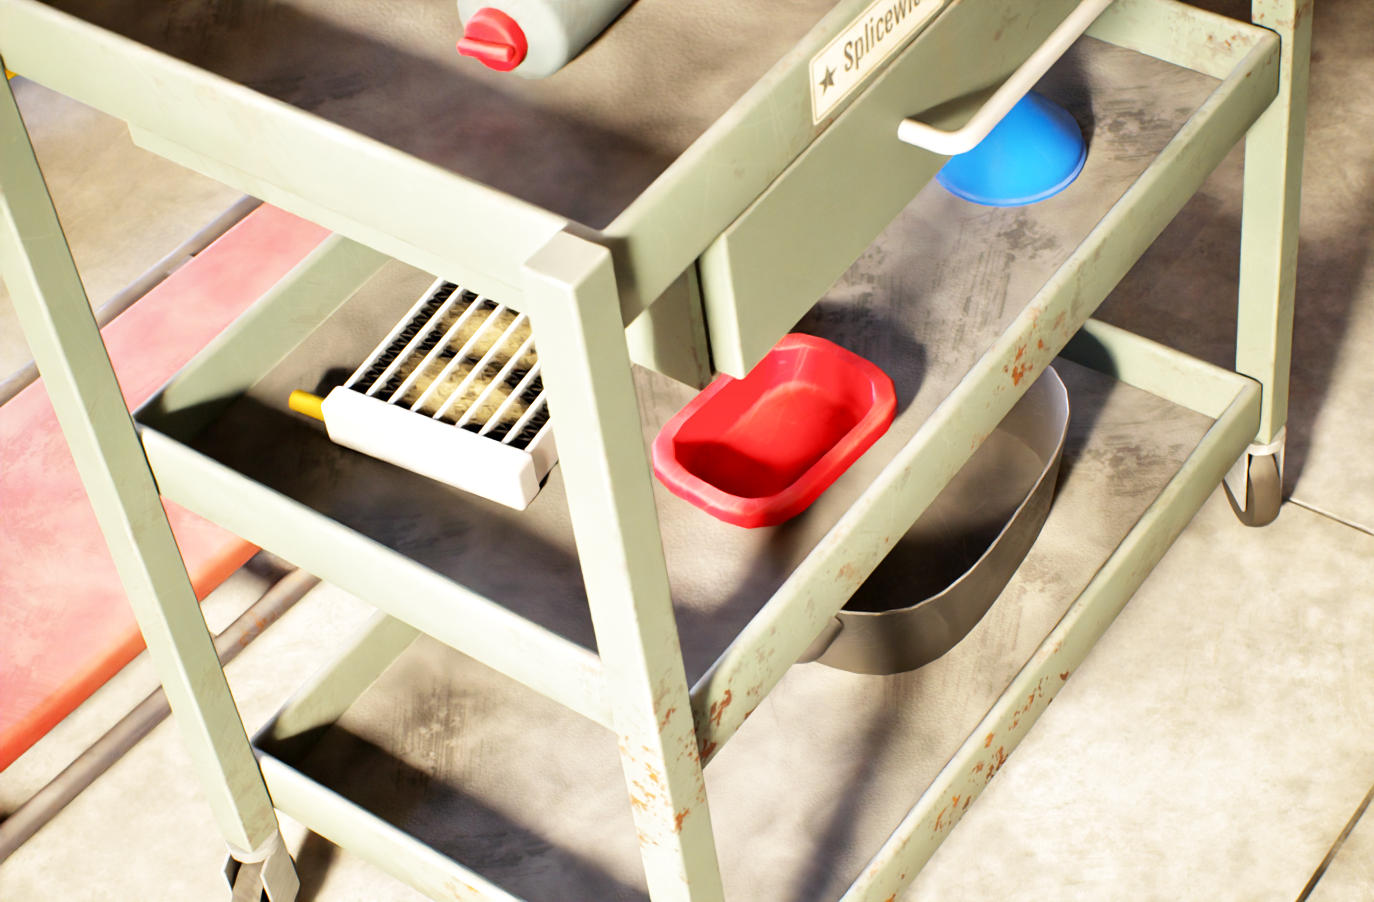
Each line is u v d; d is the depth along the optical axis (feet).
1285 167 6.316
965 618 6.469
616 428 4.274
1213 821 6.646
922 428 5.321
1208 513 7.339
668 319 4.553
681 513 5.447
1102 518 6.759
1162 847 6.611
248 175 5.100
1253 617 7.073
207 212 8.722
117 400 5.453
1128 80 6.222
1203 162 5.938
